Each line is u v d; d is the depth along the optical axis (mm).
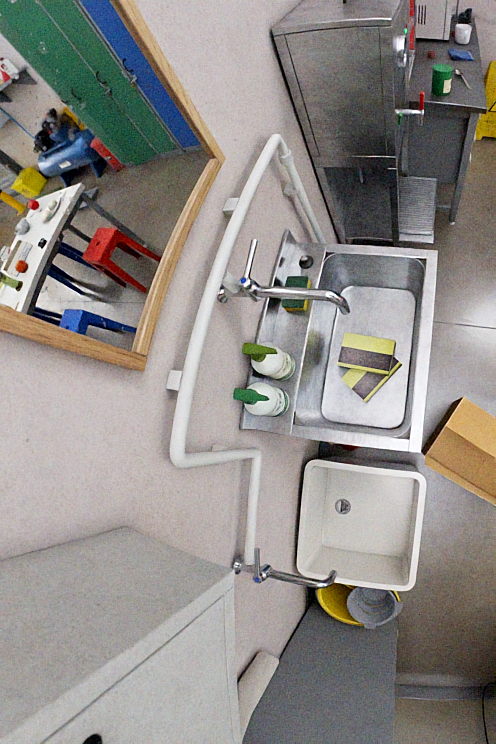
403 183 1283
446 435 1483
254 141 515
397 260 826
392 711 598
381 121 671
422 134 1186
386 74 532
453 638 1221
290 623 930
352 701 625
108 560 207
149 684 122
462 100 962
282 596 872
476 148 1971
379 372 881
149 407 361
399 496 1295
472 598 1280
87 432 250
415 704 1004
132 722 91
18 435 160
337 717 549
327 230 1119
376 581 981
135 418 333
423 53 1080
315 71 522
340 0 444
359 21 404
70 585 144
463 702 1017
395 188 932
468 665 1172
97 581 168
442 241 1754
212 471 528
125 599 165
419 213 1270
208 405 515
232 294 519
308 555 1055
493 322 1629
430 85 991
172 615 174
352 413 888
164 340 386
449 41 1127
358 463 1153
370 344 902
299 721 507
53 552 170
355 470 1073
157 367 375
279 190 678
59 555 171
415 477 1067
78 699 66
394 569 1094
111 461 285
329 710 572
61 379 215
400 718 904
